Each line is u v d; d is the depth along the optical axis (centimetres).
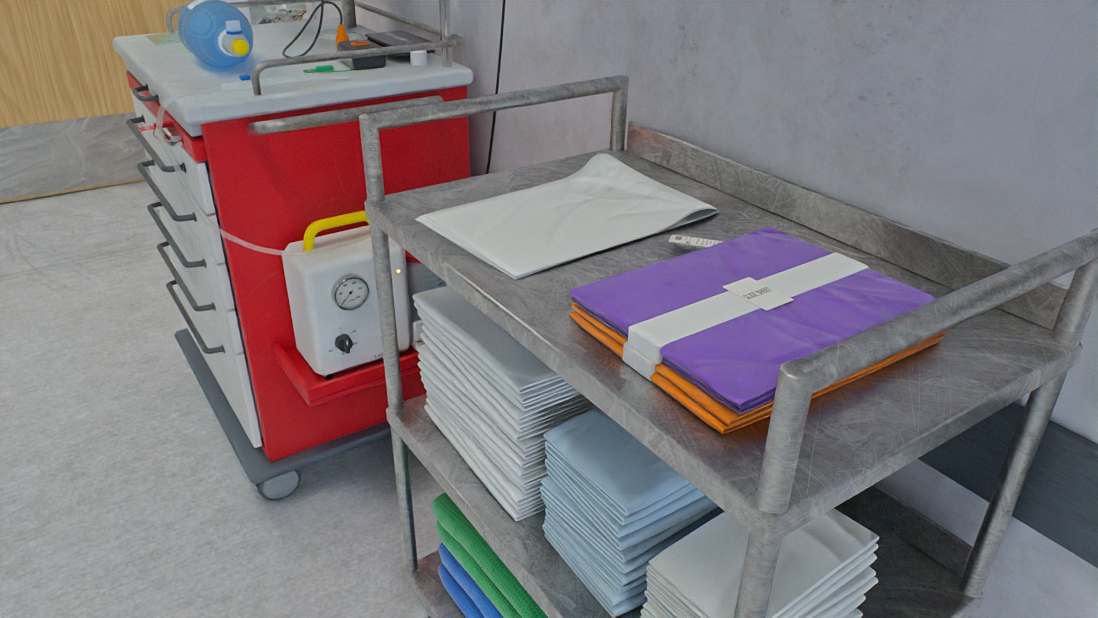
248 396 168.1
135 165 362.2
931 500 107.2
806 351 72.2
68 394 221.8
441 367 117.7
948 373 76.2
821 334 74.8
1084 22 77.7
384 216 108.8
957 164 92.0
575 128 152.2
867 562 89.0
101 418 212.5
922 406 71.5
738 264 87.1
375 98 153.3
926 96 92.9
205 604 160.1
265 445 173.5
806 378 53.8
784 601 81.0
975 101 88.4
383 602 161.0
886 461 65.9
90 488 189.0
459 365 112.8
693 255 89.6
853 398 72.5
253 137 144.1
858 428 68.6
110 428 208.9
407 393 188.2
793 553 86.5
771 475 58.1
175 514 181.9
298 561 170.1
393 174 162.7
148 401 219.4
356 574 167.2
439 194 115.4
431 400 126.5
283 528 178.5
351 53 147.2
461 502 112.9
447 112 112.6
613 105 130.4
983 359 78.5
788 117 110.1
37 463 196.5
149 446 202.7
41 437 205.3
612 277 84.9
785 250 90.7
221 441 204.8
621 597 94.1
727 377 68.2
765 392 67.1
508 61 165.5
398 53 162.5
